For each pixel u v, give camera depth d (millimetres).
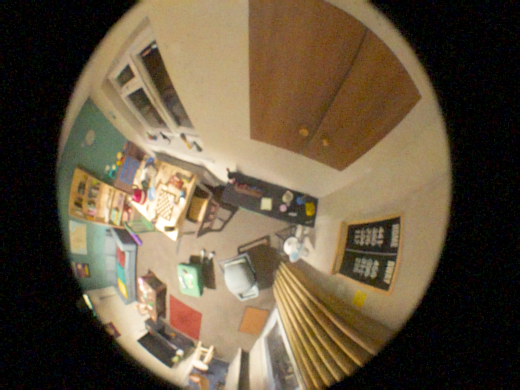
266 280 1514
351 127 268
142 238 1569
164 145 1141
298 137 423
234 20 133
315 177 789
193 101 470
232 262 1334
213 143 816
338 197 782
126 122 756
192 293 1105
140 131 1043
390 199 275
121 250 931
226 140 736
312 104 275
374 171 424
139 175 1186
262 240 1725
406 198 188
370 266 324
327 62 148
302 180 905
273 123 404
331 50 116
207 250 1644
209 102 466
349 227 664
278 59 192
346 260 559
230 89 383
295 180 949
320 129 343
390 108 118
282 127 407
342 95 201
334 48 108
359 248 483
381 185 355
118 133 1081
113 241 946
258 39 153
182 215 1096
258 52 186
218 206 1427
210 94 420
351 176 592
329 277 658
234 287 1070
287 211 1066
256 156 811
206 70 308
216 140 768
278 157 734
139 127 1000
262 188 1130
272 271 1565
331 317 286
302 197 1076
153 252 1516
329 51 121
